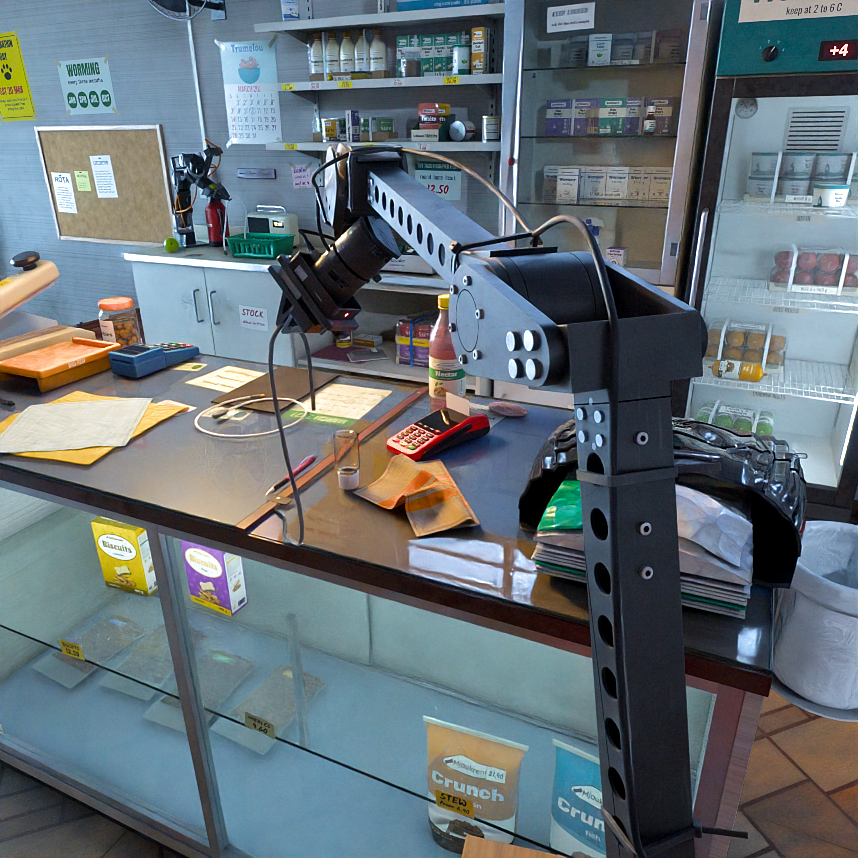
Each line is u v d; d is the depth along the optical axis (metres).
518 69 2.307
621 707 0.312
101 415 1.309
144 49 3.312
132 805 1.407
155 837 1.397
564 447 0.938
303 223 3.292
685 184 2.221
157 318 3.262
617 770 0.347
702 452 0.879
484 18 2.516
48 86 3.644
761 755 1.692
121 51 3.371
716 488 0.912
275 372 1.529
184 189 3.181
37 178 3.921
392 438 1.157
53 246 4.068
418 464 1.065
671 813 0.341
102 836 1.518
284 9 2.733
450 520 0.934
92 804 1.465
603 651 0.344
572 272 0.378
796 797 1.586
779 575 0.825
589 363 0.304
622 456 0.313
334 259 0.776
